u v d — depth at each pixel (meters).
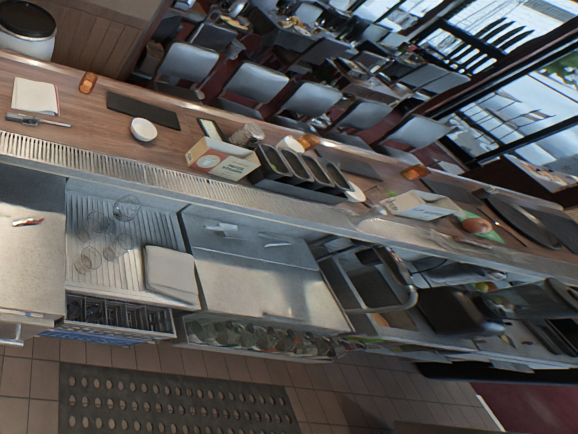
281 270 1.353
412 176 1.592
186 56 2.060
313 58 4.013
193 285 1.156
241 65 2.132
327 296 1.330
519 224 1.621
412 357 1.831
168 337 1.161
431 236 1.311
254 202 1.154
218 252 1.321
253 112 2.272
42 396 1.419
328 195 1.221
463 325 1.293
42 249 1.008
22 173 1.189
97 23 2.136
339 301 1.433
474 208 1.607
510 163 2.700
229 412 1.581
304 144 1.469
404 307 1.163
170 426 1.472
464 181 1.773
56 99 1.204
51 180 1.207
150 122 1.301
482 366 1.822
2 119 1.065
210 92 3.903
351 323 1.372
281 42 4.248
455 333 1.315
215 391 1.628
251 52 5.120
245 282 1.259
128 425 1.431
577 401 2.275
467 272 1.480
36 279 0.939
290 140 1.398
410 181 1.606
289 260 1.394
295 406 1.699
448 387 2.048
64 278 0.965
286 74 5.098
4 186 1.127
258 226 1.454
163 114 1.347
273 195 1.214
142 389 1.548
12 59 1.323
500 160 2.761
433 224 1.394
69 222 1.216
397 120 5.132
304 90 2.214
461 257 1.314
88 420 1.408
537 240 1.526
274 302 1.234
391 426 1.774
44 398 1.416
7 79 1.221
